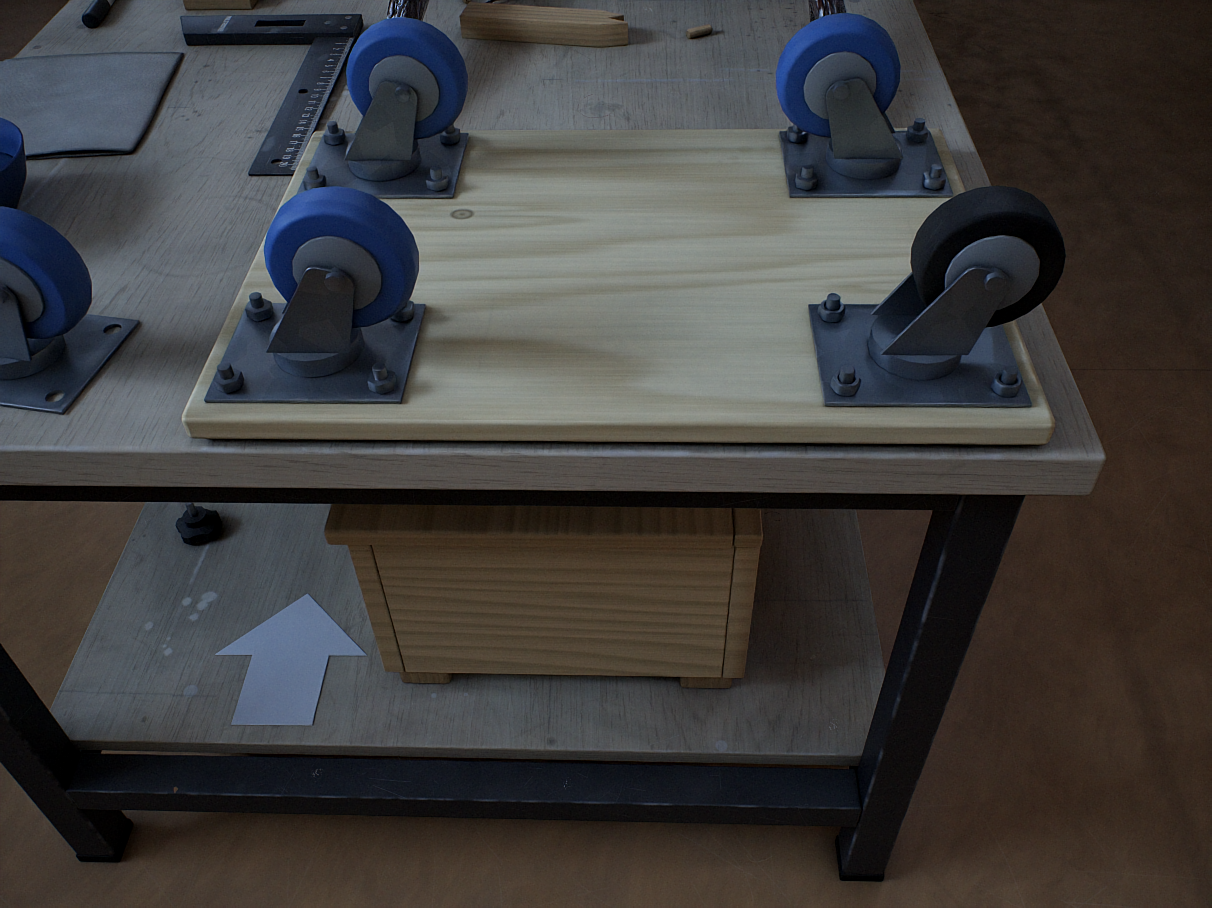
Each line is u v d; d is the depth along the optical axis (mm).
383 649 867
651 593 802
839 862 939
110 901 941
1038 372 580
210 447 555
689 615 820
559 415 534
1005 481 548
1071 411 558
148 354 610
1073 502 1248
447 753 881
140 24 940
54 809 897
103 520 1266
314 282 520
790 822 865
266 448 553
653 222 657
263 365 563
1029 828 968
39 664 1122
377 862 960
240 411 542
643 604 812
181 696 914
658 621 827
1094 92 1966
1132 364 1420
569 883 942
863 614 958
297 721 893
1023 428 524
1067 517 1232
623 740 874
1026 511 1240
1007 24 2184
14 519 1270
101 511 1276
